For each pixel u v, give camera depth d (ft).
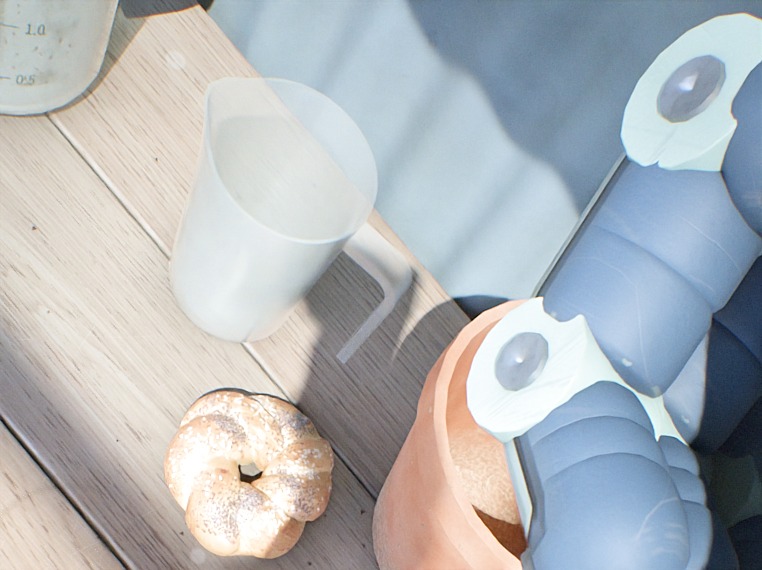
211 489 1.945
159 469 2.027
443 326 2.356
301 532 2.024
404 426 2.239
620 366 0.300
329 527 2.105
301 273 2.278
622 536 0.272
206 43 2.393
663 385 0.308
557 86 2.061
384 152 2.424
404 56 2.228
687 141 0.294
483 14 2.064
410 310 2.341
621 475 0.278
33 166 2.148
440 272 2.476
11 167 2.131
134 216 2.198
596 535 0.273
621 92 1.924
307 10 2.324
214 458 1.975
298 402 2.176
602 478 0.278
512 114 2.147
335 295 2.289
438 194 2.353
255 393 2.147
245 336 2.184
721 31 0.300
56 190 2.148
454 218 2.395
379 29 2.192
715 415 0.337
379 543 2.072
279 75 2.477
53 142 2.181
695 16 1.775
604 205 0.308
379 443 2.206
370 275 2.336
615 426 0.288
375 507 2.125
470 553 1.735
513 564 1.702
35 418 1.979
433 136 2.246
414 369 2.294
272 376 2.181
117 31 2.323
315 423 2.174
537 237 2.234
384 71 2.265
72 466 1.973
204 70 2.367
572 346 0.298
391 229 2.398
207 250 2.220
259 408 2.037
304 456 2.028
